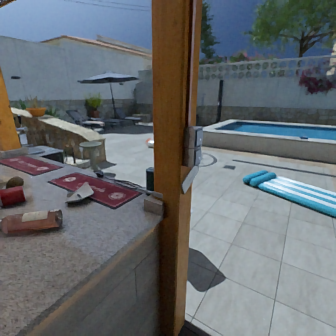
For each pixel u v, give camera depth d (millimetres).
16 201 1048
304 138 4887
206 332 1332
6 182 1299
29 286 608
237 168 4323
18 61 8662
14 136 1887
